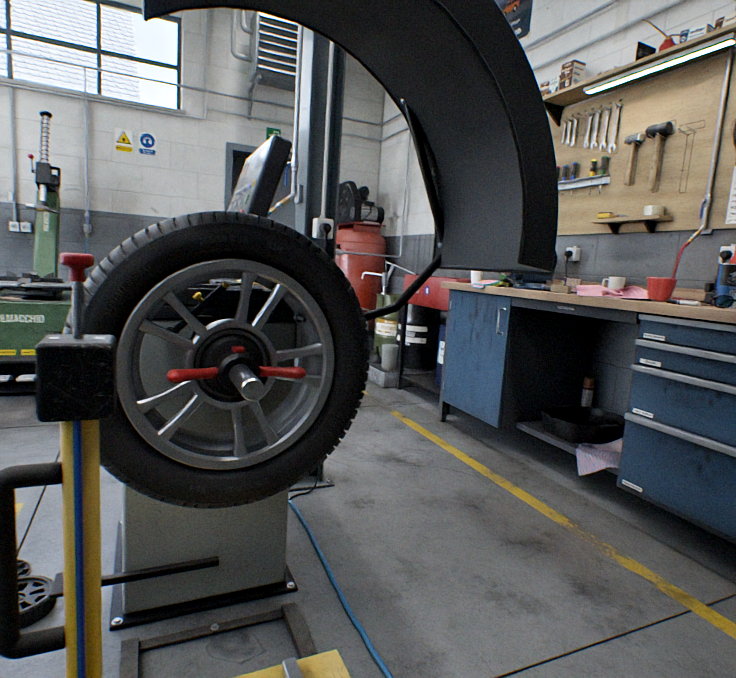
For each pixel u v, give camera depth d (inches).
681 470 70.89
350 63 210.17
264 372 39.45
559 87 117.92
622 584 64.20
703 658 52.29
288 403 47.92
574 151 121.43
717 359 65.50
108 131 178.52
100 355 18.51
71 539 19.63
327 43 78.92
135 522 50.98
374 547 68.84
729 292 77.03
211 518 54.18
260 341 42.29
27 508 72.90
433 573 63.83
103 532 68.05
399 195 205.58
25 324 123.49
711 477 67.16
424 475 94.14
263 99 198.24
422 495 85.72
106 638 49.57
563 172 122.45
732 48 88.28
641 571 67.39
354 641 51.38
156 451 39.40
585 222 118.38
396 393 154.46
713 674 50.20
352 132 215.04
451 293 123.69
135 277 36.14
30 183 171.56
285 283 41.27
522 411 109.47
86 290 35.77
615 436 99.48
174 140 187.59
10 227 169.51
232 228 38.41
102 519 71.30
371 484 88.70
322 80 79.49
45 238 157.93
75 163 175.96
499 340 106.81
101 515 72.35
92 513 19.89
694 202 95.02
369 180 221.65
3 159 167.52
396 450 106.09
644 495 76.88
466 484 91.39
